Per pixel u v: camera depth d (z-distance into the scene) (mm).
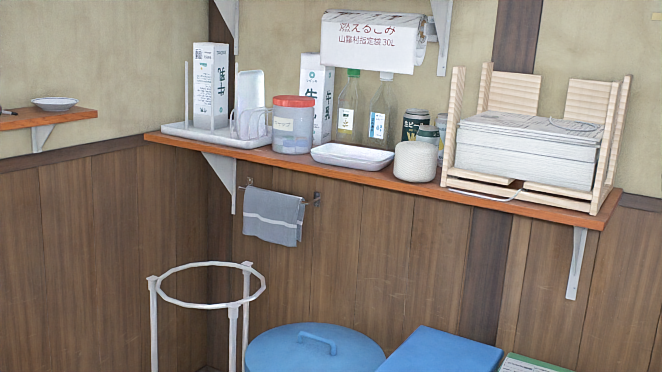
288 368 1640
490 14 1571
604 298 1572
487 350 1654
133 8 1739
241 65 1981
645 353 1550
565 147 1292
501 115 1494
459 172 1395
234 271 2172
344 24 1654
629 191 1493
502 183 1352
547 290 1640
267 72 1938
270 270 2091
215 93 1868
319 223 1955
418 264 1812
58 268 1680
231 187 2090
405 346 1651
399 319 1881
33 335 1650
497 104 1578
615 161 1428
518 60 1554
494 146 1365
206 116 1890
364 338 1815
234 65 1991
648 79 1426
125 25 1726
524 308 1681
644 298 1525
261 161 1622
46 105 1448
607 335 1587
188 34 1941
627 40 1431
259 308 2149
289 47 1881
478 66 1612
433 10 1536
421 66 1687
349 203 1886
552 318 1648
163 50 1863
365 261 1900
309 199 1956
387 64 1617
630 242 1515
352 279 1936
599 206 1298
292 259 2036
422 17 1569
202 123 1902
